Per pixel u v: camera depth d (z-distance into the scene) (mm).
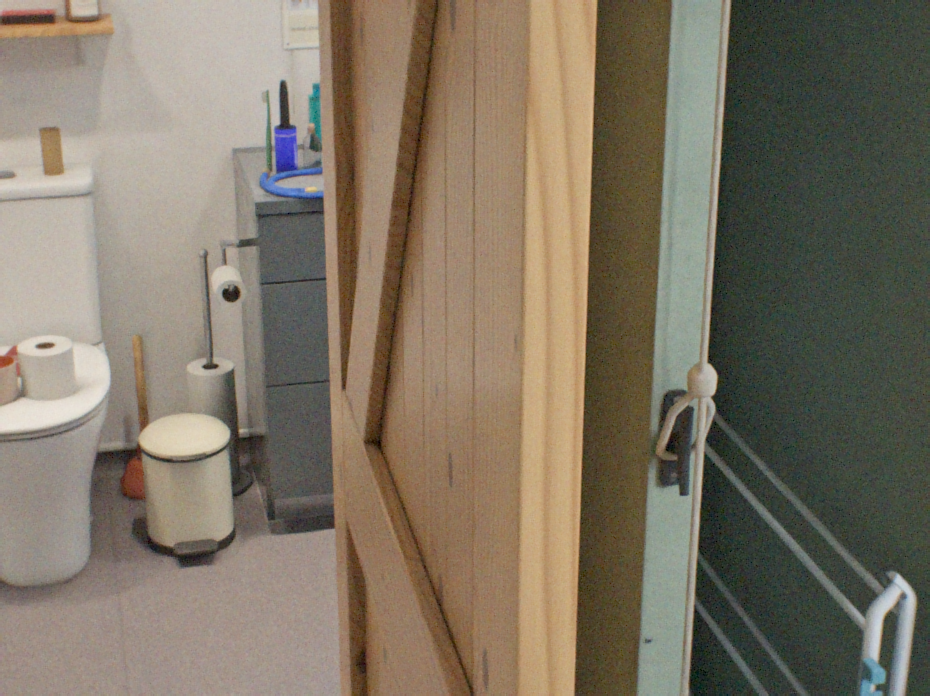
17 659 3190
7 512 3341
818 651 1848
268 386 3504
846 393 1719
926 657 1600
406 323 1495
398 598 1545
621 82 1341
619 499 1449
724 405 2058
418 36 1249
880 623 1533
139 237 3751
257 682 3117
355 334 1729
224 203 3770
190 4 3580
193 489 3504
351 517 1879
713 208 1219
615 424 1441
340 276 1822
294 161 3500
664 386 1339
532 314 940
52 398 3257
